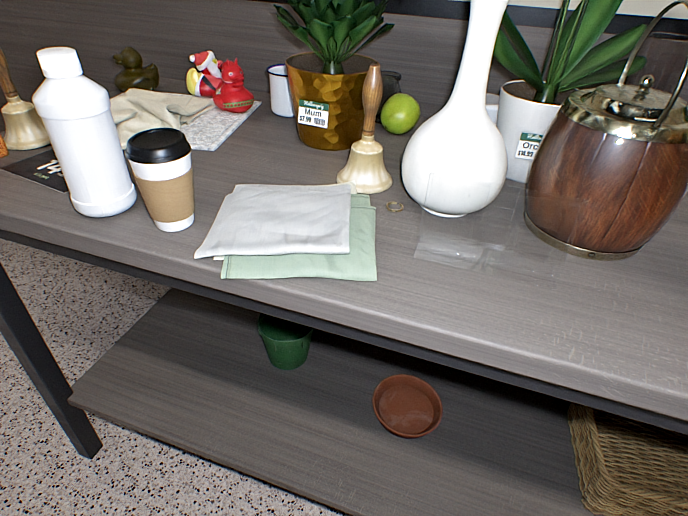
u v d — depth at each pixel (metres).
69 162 0.468
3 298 0.728
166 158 0.437
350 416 0.906
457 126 0.487
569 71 0.573
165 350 1.028
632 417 0.414
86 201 0.498
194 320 1.110
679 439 0.892
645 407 0.364
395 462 0.831
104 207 0.504
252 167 0.647
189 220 0.505
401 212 0.558
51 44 1.110
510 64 0.530
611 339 0.392
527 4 0.737
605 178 0.428
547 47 0.760
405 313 0.409
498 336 0.389
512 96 0.579
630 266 0.482
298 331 1.048
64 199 0.552
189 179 0.475
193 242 0.487
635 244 0.471
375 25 0.586
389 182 0.610
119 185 0.506
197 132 0.738
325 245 0.450
